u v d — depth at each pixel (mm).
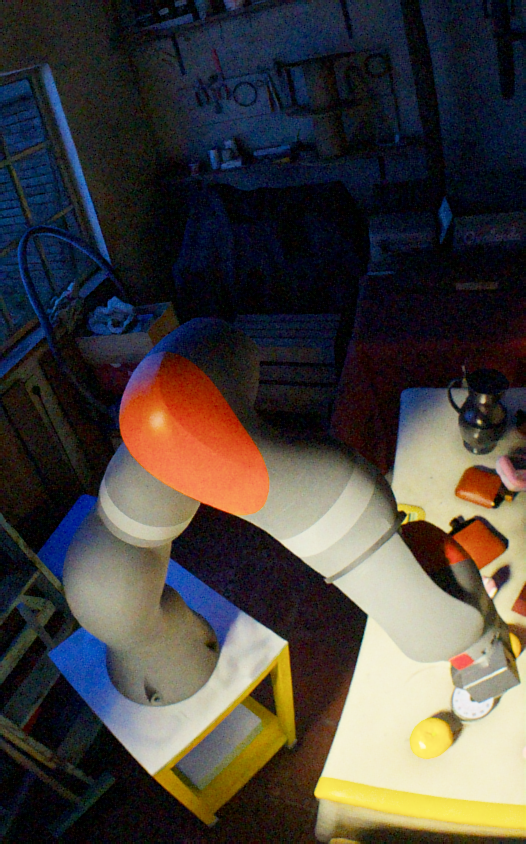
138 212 2925
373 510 441
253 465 446
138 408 478
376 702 601
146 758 670
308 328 1999
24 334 2248
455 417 1110
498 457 889
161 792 1077
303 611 1544
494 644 409
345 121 2447
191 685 767
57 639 1330
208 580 1818
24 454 2018
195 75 2796
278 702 926
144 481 582
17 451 1990
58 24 2396
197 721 715
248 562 1834
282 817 891
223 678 783
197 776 918
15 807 1071
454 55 2008
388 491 460
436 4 1948
